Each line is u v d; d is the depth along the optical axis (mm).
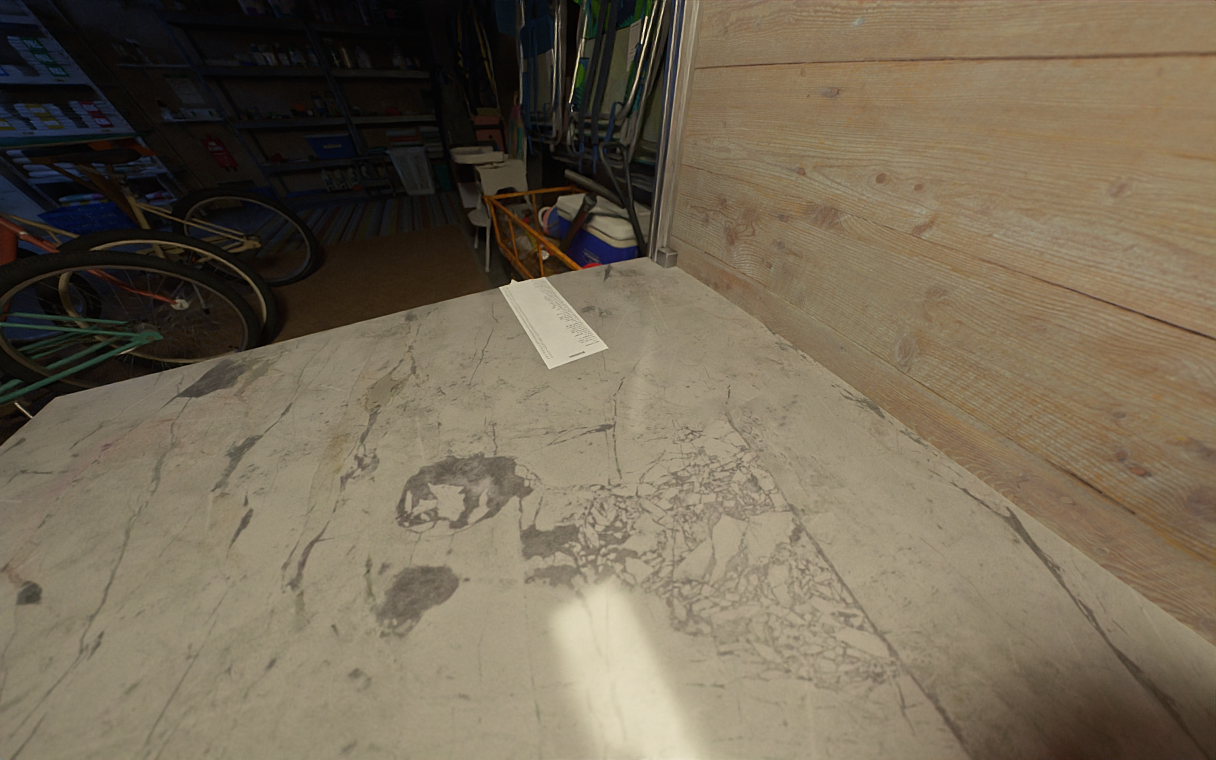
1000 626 167
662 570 191
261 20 2556
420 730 130
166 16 2286
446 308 404
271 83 3046
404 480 224
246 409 262
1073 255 166
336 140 3401
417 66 3347
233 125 2871
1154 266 143
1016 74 161
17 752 110
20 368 810
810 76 255
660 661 156
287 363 311
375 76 3195
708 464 250
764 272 381
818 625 169
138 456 219
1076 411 184
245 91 2984
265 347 330
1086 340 172
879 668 153
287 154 3466
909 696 145
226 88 2902
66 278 946
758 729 136
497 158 1783
